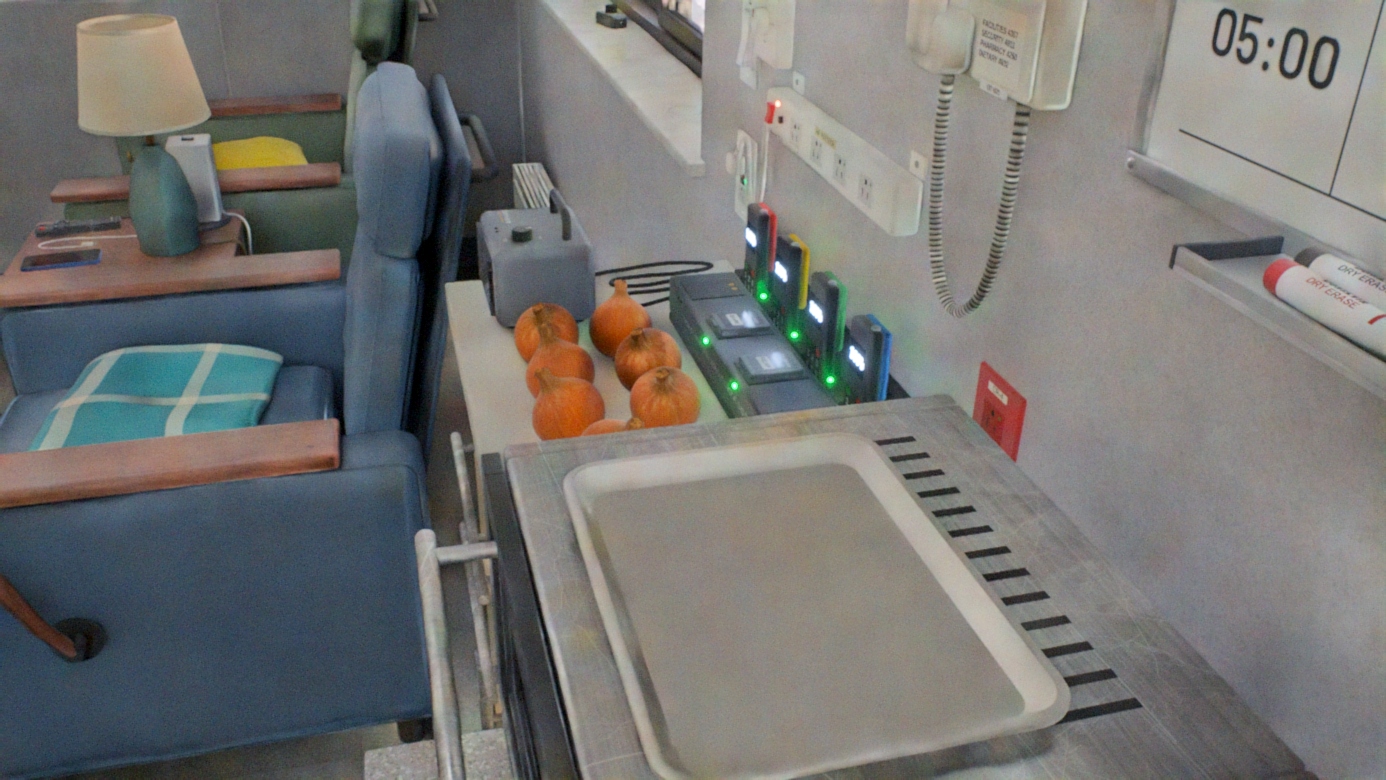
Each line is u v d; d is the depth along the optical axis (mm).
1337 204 561
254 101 3450
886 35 1064
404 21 2952
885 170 1041
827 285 1155
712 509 643
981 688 520
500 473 683
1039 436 879
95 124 2221
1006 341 912
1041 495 664
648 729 477
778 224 1418
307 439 1712
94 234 2520
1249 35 605
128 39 2170
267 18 3456
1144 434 751
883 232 1119
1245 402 656
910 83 1027
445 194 1769
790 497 655
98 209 2732
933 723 500
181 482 1629
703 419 1232
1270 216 604
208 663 1787
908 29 860
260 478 1680
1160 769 480
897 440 716
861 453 687
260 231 2849
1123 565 789
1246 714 509
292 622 1794
